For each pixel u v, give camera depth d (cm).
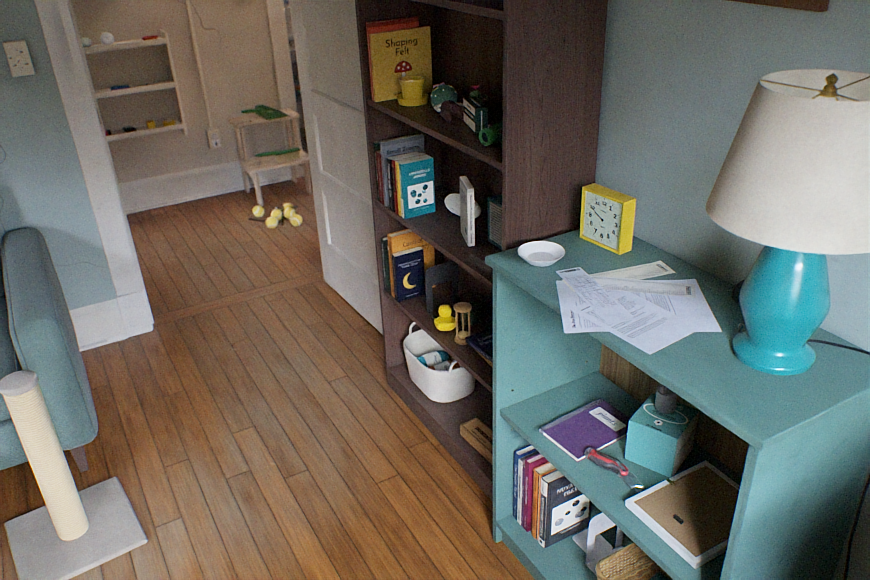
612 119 181.9
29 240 269.9
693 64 155.9
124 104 429.7
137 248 407.9
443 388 258.0
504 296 178.4
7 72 265.7
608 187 190.0
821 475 132.0
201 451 257.5
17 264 252.4
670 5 157.0
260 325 330.7
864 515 148.8
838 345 135.4
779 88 121.8
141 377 298.4
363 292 322.9
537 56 164.5
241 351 312.6
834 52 128.7
